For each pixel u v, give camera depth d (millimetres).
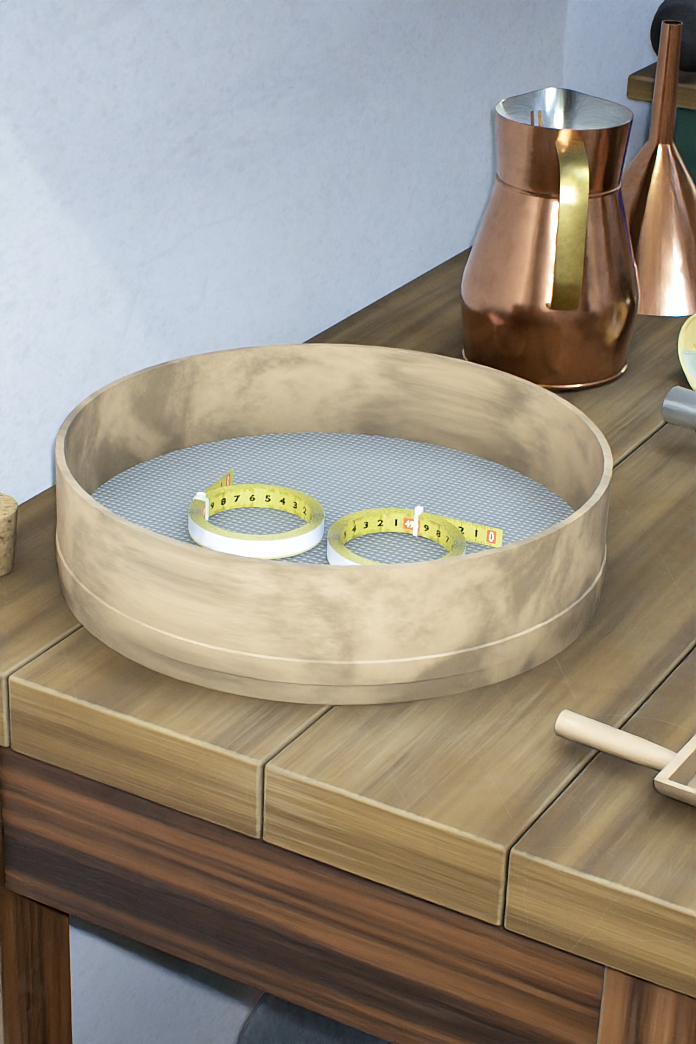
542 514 1383
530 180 1580
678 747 1171
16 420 1423
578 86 2105
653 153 1807
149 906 1275
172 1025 1838
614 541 1399
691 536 1410
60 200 1406
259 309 1667
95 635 1260
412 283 1841
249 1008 1965
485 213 1631
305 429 1489
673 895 1047
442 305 1794
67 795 1275
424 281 1847
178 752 1170
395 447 1472
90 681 1214
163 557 1191
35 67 1348
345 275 1778
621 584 1344
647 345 1725
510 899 1089
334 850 1138
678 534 1412
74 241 1431
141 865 1265
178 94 1496
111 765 1200
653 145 1809
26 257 1389
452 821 1098
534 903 1082
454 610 1190
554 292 1543
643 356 1703
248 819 1161
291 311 1713
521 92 1992
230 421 1471
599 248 1594
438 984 1180
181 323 1573
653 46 2049
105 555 1226
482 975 1161
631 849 1081
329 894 1197
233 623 1187
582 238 1526
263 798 1155
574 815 1107
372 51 1724
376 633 1182
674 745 1173
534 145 1564
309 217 1701
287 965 1234
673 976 1054
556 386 1625
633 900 1050
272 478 1419
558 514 1384
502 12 1915
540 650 1244
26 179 1368
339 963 1212
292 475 1425
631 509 1445
